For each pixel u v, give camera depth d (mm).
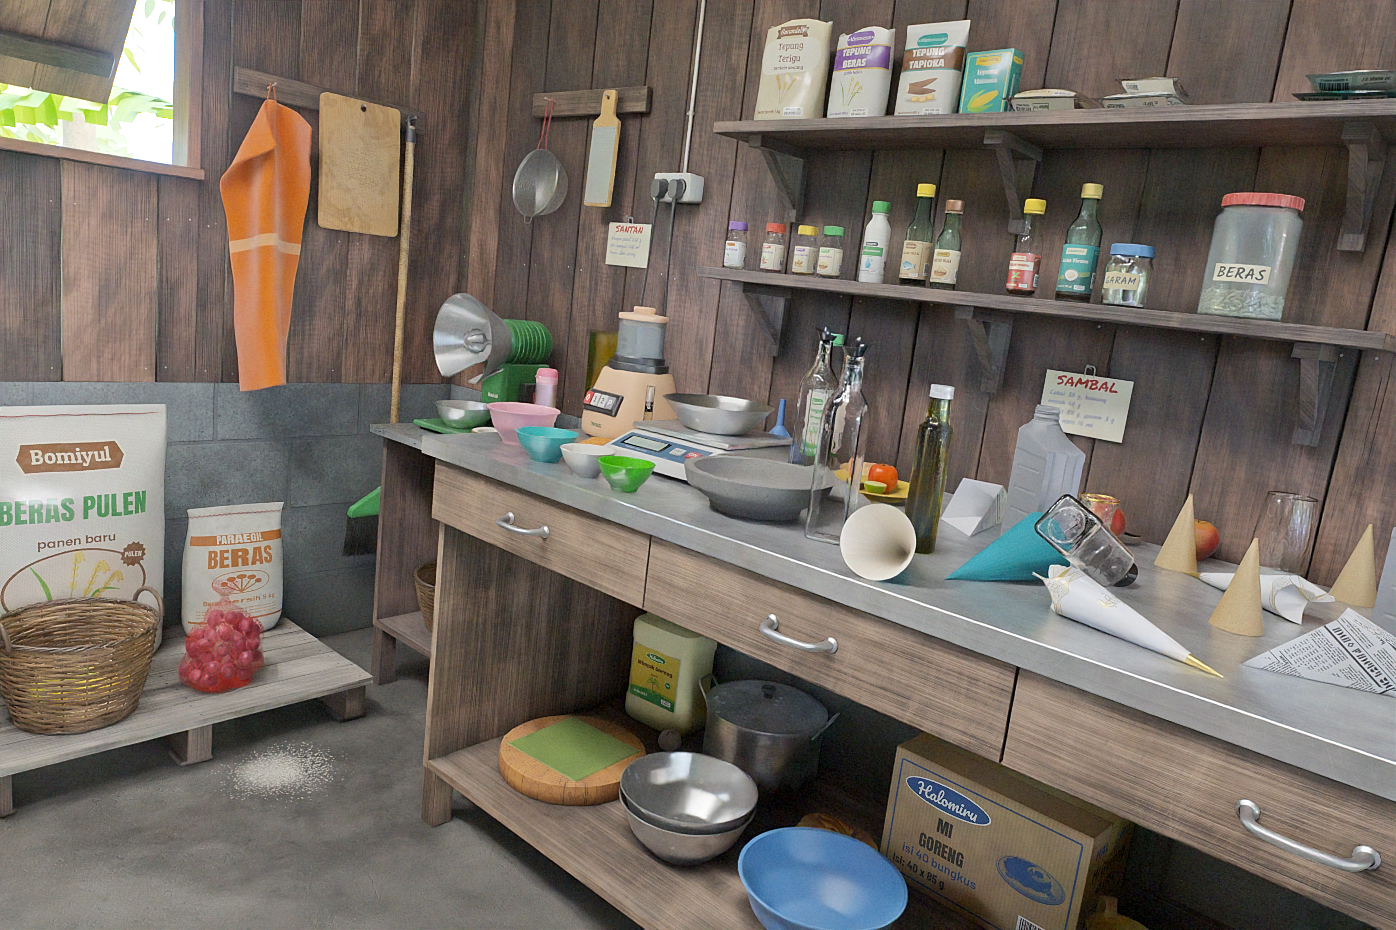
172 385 2343
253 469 2537
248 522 2415
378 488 2773
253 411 2505
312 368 2602
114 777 1965
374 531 2775
